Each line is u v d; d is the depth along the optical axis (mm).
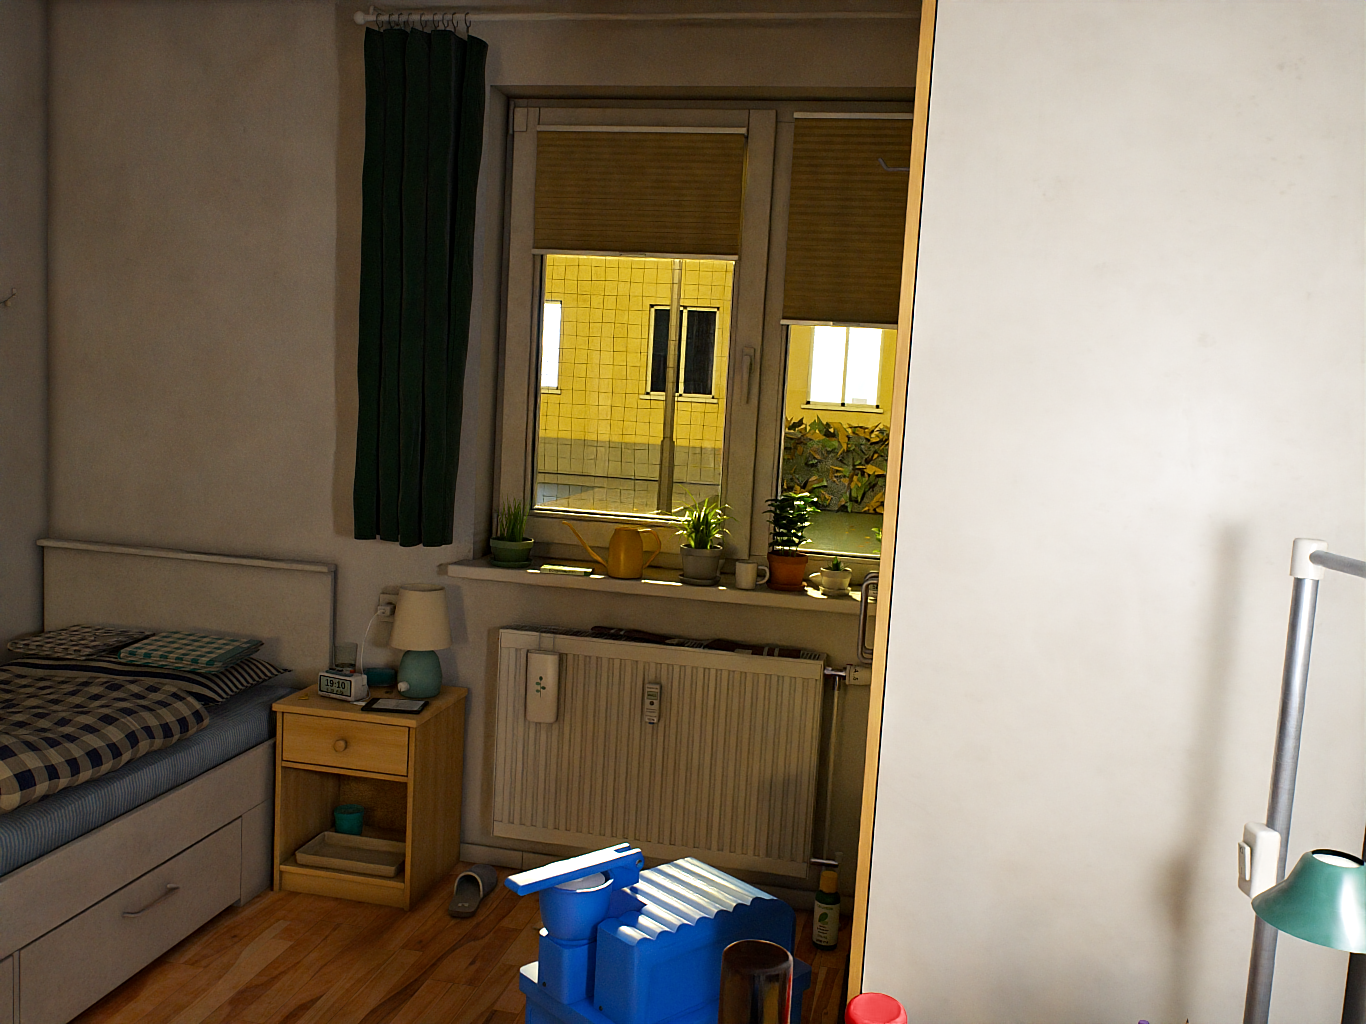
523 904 3234
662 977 1855
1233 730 1368
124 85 3496
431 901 3220
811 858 3199
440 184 3085
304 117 3391
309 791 3353
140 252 3538
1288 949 1378
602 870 1958
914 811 1452
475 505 3406
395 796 3505
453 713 3354
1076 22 1330
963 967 1458
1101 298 1352
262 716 3242
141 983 2713
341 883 3202
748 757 3167
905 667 1438
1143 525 1366
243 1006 2640
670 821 3225
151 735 2713
